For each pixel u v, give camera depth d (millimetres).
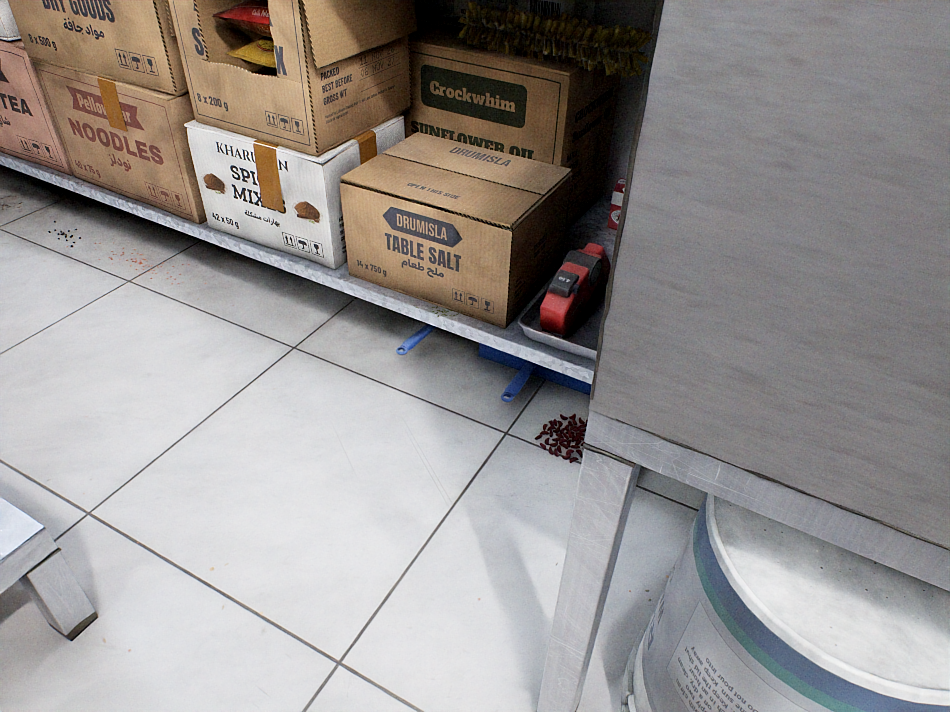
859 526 425
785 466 428
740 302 385
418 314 1115
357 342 1326
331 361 1280
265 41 1102
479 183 1057
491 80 1154
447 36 1221
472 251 1016
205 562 940
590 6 1209
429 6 1468
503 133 1196
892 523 411
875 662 488
